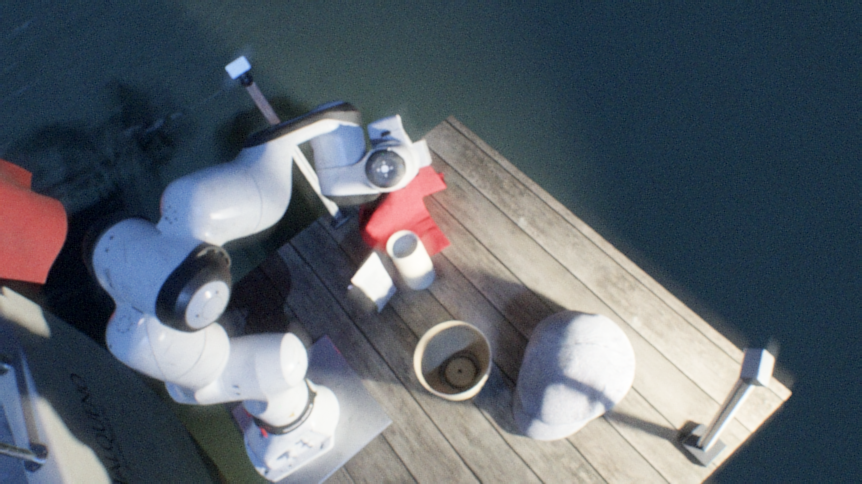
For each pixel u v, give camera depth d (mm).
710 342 1294
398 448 1328
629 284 1396
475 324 1430
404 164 1065
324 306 1541
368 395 1392
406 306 1492
